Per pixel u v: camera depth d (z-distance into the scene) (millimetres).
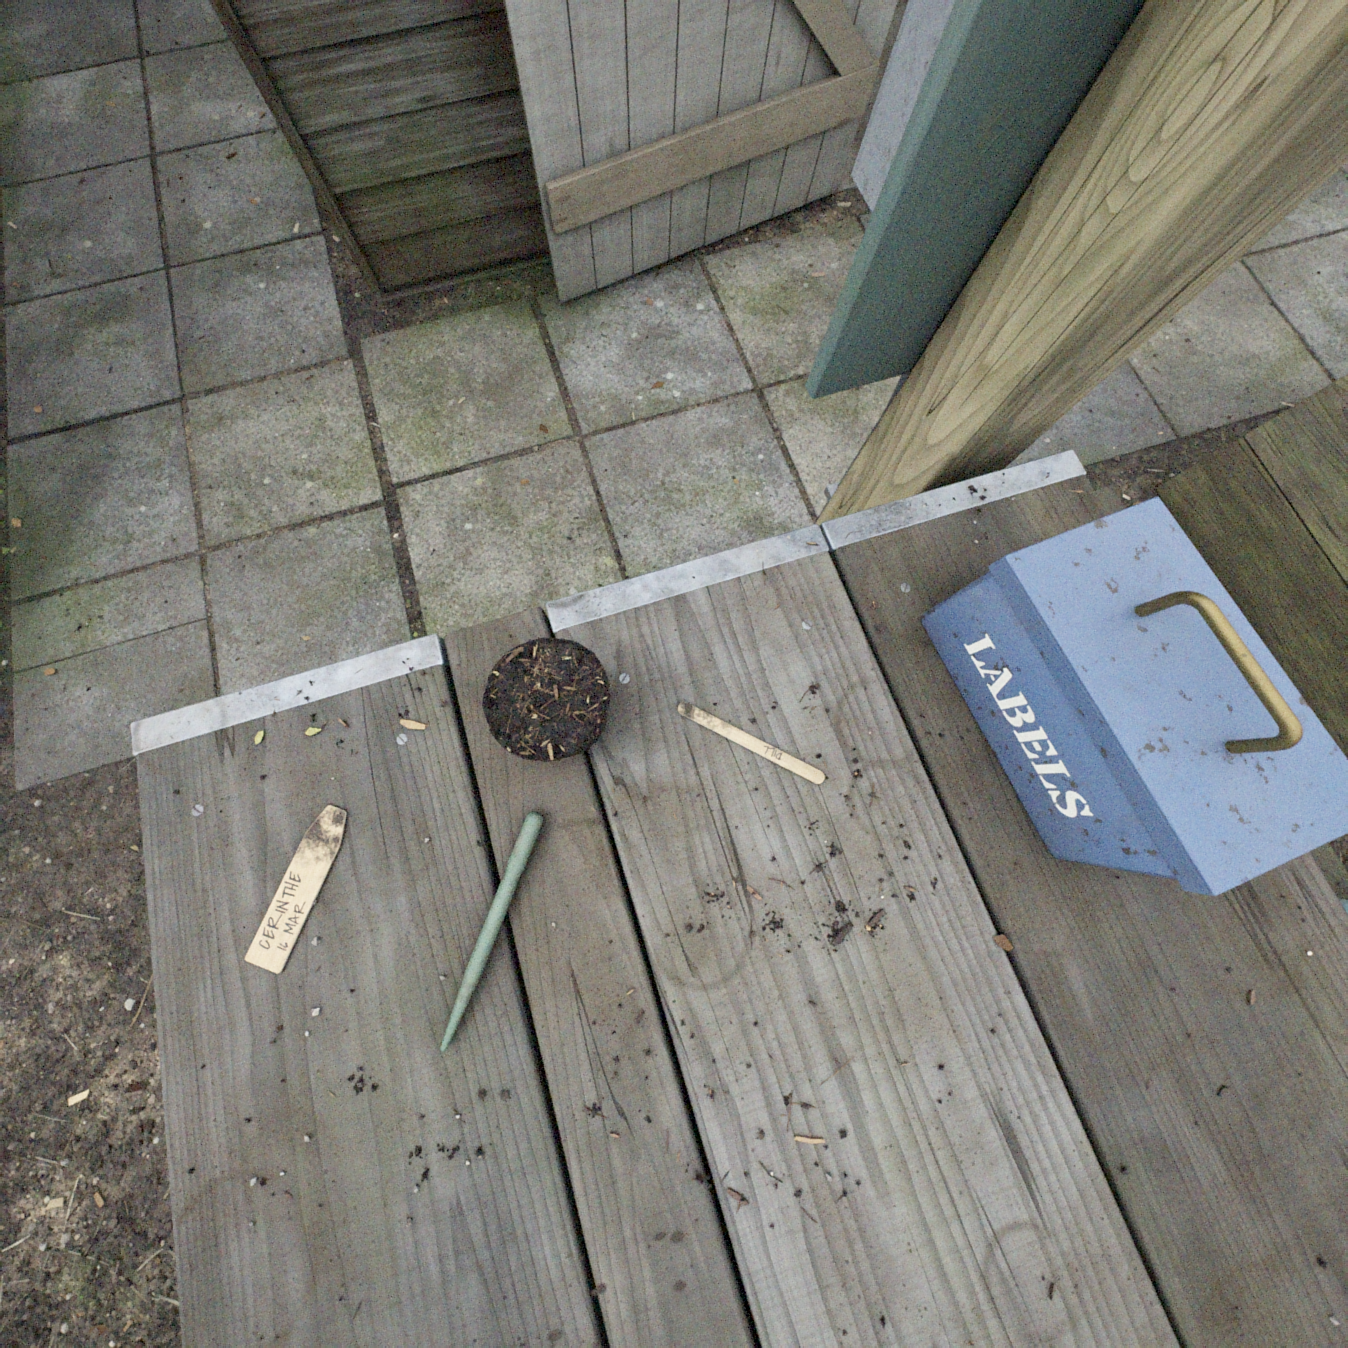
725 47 1080
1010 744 333
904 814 344
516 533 1275
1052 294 293
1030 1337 278
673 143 1176
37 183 1554
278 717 359
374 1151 298
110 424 1350
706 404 1373
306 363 1398
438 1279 284
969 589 318
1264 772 252
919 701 362
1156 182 235
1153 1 218
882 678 367
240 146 1593
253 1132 300
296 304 1446
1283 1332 278
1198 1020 314
